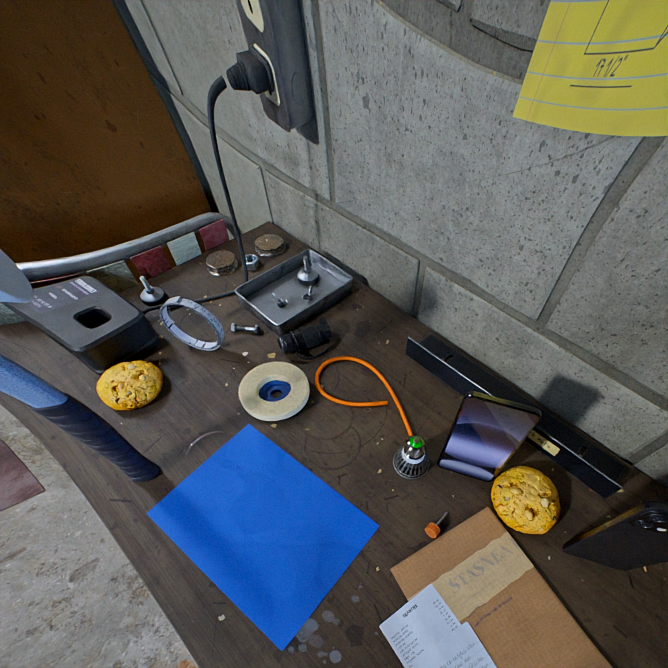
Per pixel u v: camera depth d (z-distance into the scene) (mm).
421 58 396
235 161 734
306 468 481
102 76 725
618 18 311
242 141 681
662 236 337
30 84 697
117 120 744
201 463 482
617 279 375
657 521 311
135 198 795
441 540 434
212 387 545
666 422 432
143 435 501
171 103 788
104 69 724
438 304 579
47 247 761
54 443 491
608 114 323
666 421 431
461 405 363
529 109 350
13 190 719
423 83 403
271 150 636
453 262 508
